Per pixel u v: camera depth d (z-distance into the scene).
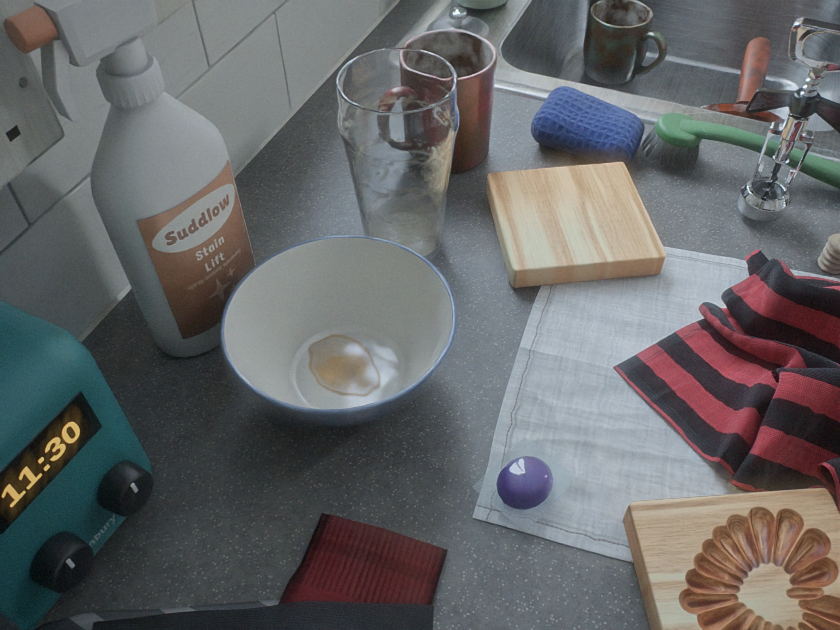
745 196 0.616
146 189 0.434
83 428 0.376
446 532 0.453
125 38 0.393
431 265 0.508
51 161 0.483
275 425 0.506
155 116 0.424
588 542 0.447
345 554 0.438
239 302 0.497
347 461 0.487
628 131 0.665
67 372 0.357
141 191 0.433
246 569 0.440
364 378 0.520
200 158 0.451
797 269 0.593
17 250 0.479
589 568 0.437
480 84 0.616
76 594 0.432
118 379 0.533
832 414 0.462
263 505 0.467
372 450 0.492
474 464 0.484
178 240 0.467
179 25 0.557
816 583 0.412
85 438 0.380
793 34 0.522
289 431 0.502
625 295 0.577
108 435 0.397
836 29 0.509
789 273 0.526
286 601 0.420
